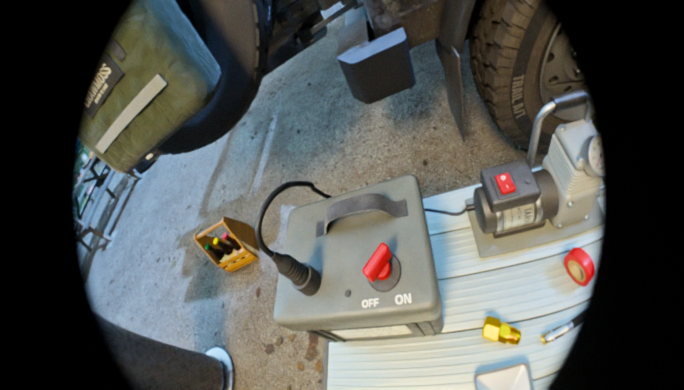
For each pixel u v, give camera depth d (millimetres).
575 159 292
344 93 1906
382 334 409
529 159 369
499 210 373
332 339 458
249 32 594
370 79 769
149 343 822
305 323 333
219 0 527
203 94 506
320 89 2119
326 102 1960
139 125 514
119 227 2919
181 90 480
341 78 2054
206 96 515
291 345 1043
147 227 2412
